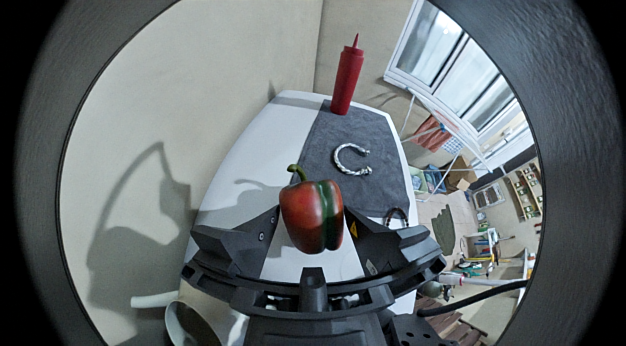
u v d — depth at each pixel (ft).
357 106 1.134
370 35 1.288
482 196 3.897
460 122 2.210
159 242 0.170
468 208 4.056
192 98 0.269
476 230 3.276
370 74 2.096
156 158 0.180
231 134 0.628
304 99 1.059
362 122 0.964
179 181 0.306
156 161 0.182
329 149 0.741
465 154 2.871
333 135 0.813
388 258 0.164
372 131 0.919
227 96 0.474
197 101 0.301
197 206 0.425
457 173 3.111
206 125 0.406
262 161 0.643
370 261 0.220
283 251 0.438
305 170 0.643
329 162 0.690
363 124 0.949
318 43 1.649
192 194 0.389
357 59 0.523
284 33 0.630
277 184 0.589
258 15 0.289
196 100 0.294
